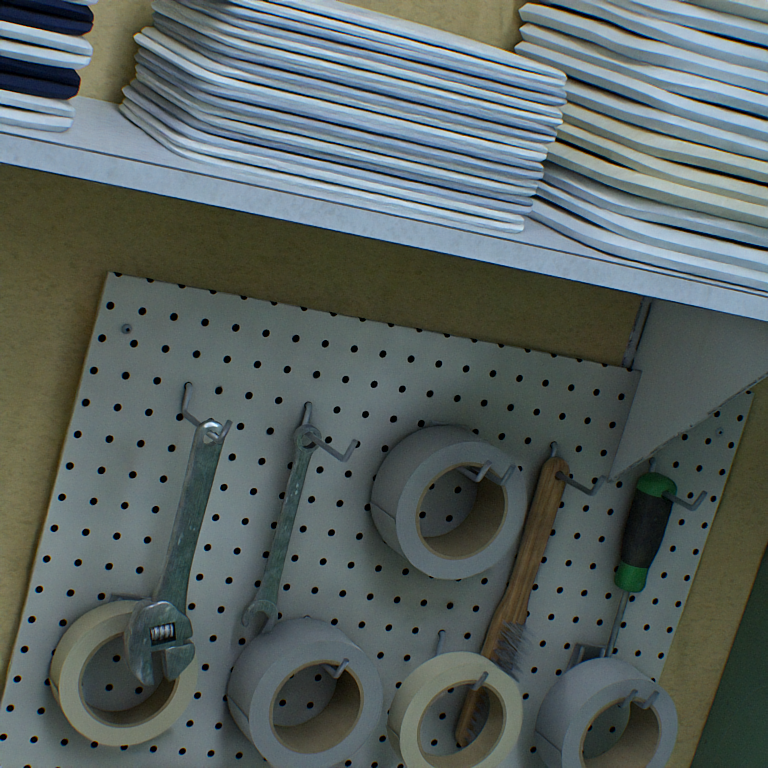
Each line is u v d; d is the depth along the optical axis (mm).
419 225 1249
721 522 1762
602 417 1645
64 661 1475
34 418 1465
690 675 1804
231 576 1551
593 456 1654
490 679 1596
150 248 1460
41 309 1440
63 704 1484
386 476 1549
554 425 1628
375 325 1531
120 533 1500
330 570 1586
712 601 1787
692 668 1803
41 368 1455
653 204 1335
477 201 1293
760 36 1325
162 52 1274
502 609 1642
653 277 1333
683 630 1784
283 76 1214
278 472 1538
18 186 1404
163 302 1454
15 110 1156
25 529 1491
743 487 1759
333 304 1536
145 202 1447
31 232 1418
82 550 1491
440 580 1632
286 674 1532
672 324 1619
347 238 1523
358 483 1570
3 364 1442
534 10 1458
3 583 1497
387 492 1541
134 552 1510
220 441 1411
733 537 1773
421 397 1569
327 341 1519
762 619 1775
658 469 1686
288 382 1517
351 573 1595
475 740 1636
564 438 1637
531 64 1281
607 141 1351
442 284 1569
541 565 1669
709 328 1573
